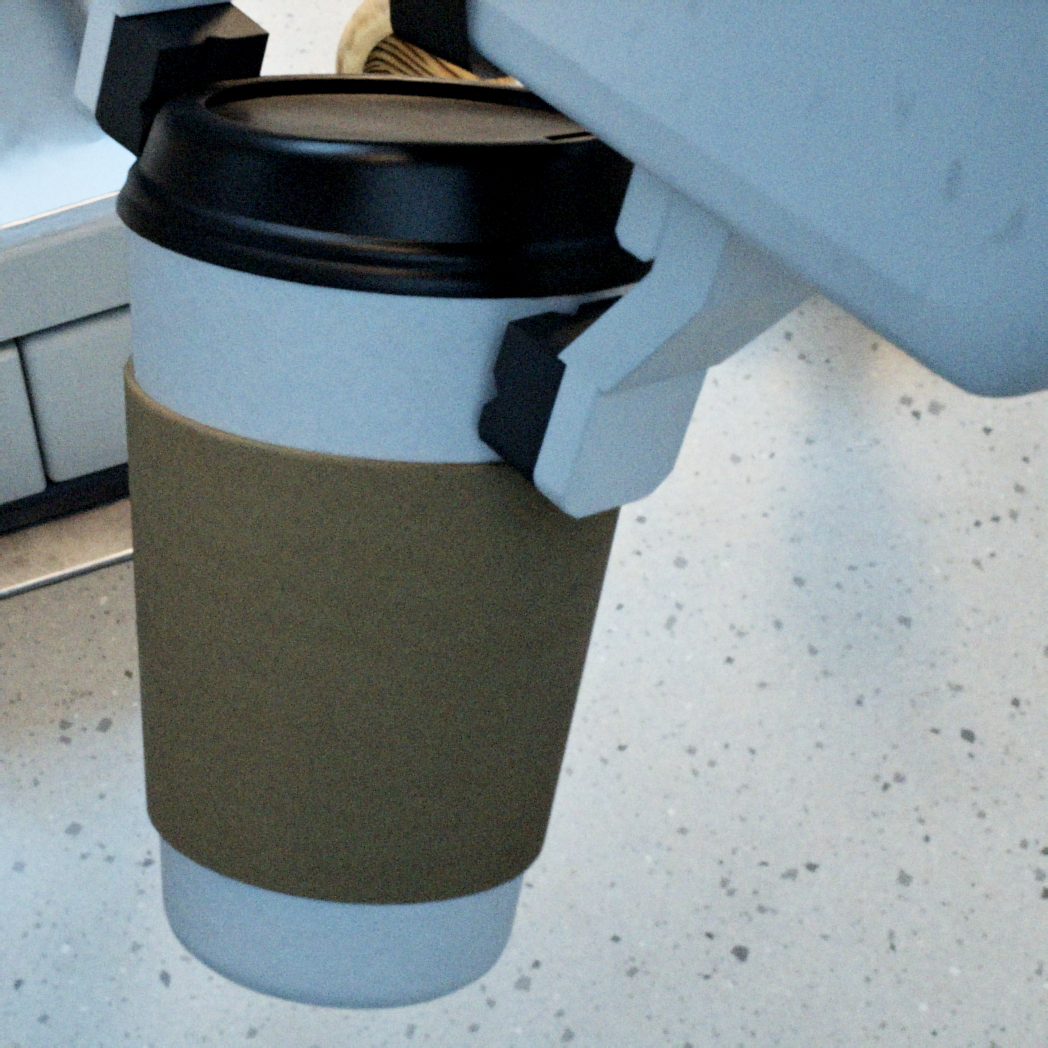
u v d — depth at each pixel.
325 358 0.343
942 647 0.719
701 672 0.720
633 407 0.333
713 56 0.294
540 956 0.681
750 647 0.723
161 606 0.367
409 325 0.340
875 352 0.770
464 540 0.349
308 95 0.387
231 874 0.368
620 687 0.720
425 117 0.374
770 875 0.688
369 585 0.350
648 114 0.302
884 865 0.687
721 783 0.703
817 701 0.713
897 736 0.706
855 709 0.711
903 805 0.696
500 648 0.356
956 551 0.734
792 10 0.286
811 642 0.723
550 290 0.341
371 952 0.368
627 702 0.717
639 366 0.321
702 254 0.310
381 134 0.360
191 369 0.354
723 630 0.726
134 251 0.362
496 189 0.340
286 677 0.356
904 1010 0.667
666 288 0.315
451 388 0.343
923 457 0.750
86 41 0.390
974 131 0.272
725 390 0.767
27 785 0.717
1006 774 0.698
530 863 0.376
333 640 0.353
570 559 0.359
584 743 0.712
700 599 0.732
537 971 0.679
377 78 0.390
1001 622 0.722
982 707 0.709
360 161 0.340
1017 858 0.686
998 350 0.274
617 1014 0.672
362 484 0.346
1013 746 0.702
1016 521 0.738
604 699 0.718
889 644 0.721
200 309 0.350
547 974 0.679
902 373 0.766
